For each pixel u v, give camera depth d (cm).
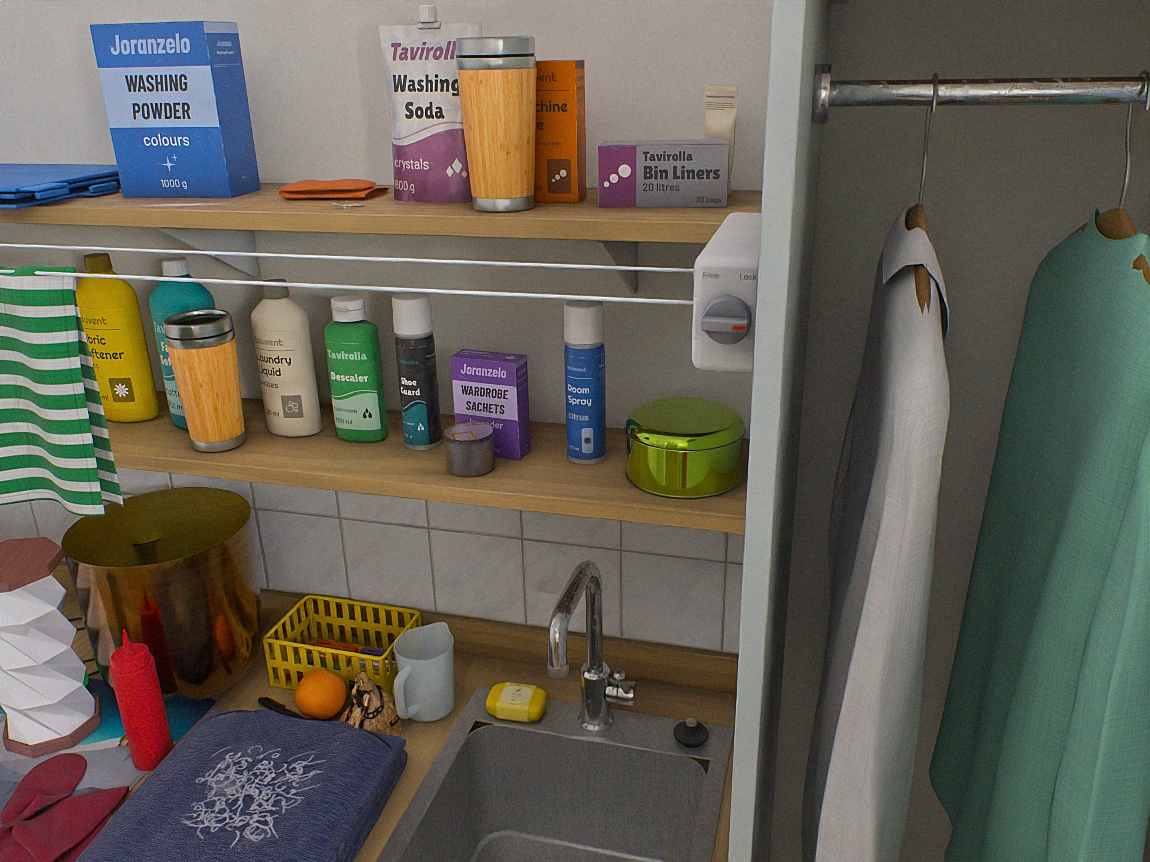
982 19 100.4
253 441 127.1
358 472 116.9
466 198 107.9
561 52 113.0
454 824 127.3
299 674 142.2
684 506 106.3
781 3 51.0
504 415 117.5
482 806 135.7
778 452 62.1
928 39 102.4
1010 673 84.2
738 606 134.0
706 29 107.9
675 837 130.8
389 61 106.8
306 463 119.8
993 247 108.3
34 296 87.1
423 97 105.3
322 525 148.5
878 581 61.8
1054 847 67.2
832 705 81.6
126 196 118.6
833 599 104.7
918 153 106.7
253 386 142.7
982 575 95.5
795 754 141.2
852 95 71.4
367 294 131.8
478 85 95.8
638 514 107.0
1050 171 103.9
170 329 117.1
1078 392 71.4
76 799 119.2
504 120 97.0
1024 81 68.4
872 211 110.3
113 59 112.3
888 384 65.1
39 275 87.0
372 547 147.5
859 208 110.6
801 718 138.5
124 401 132.9
